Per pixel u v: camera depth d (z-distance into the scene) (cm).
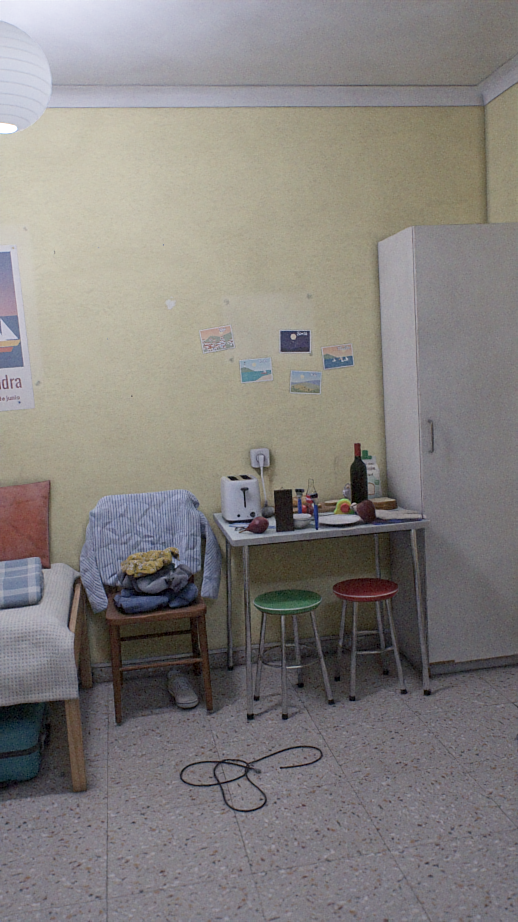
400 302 345.5
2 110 229.1
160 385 358.8
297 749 292.8
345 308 370.0
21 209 340.2
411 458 347.6
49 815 258.7
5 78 223.6
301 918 203.6
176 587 319.6
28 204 340.5
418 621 330.1
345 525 322.1
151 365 357.1
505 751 282.3
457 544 343.5
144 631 370.0
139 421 358.9
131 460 360.2
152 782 275.5
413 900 207.8
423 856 225.9
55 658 264.7
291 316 365.9
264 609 319.1
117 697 319.2
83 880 224.3
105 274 349.3
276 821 247.5
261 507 373.4
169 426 361.6
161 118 346.2
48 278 345.2
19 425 349.8
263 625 332.0
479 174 374.4
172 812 256.1
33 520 340.0
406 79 349.1
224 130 351.5
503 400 339.9
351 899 209.7
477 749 284.9
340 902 208.8
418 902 207.0
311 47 307.3
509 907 203.1
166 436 361.8
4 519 337.7
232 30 287.4
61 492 356.3
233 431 367.0
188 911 208.8
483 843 230.2
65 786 276.4
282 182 358.5
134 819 253.4
